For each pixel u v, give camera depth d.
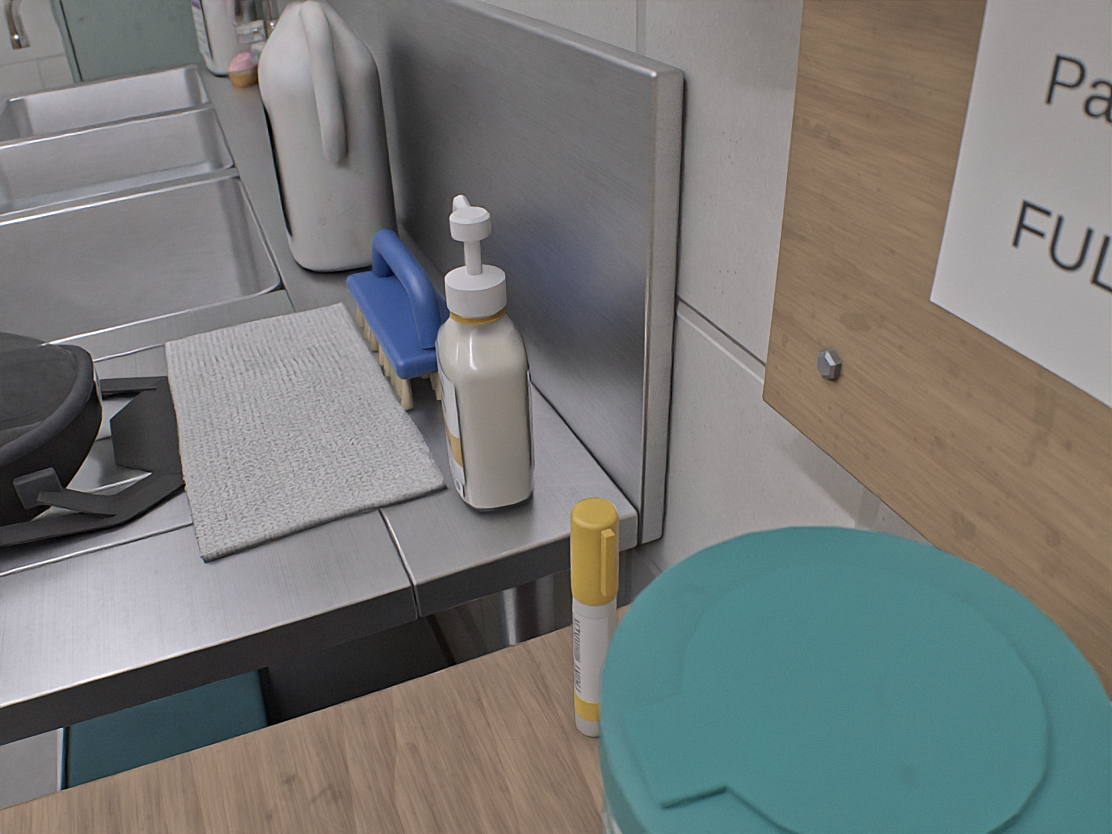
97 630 0.458
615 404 0.524
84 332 1.136
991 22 0.216
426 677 0.405
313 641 0.477
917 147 0.254
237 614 0.468
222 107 1.447
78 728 0.995
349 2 0.917
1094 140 0.198
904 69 0.250
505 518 0.529
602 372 0.530
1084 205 0.206
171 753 0.968
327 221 0.801
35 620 0.465
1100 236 0.204
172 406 0.639
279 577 0.492
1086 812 0.139
